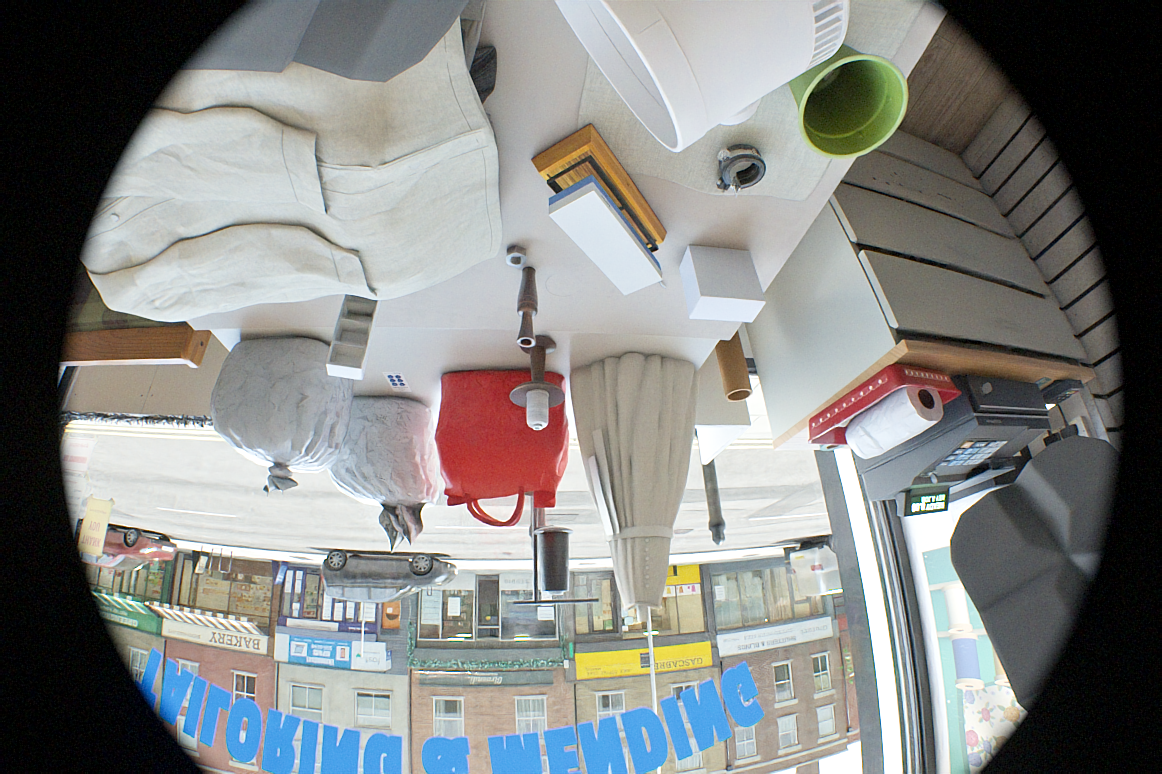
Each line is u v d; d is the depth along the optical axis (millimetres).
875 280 723
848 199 825
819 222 877
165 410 939
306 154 300
